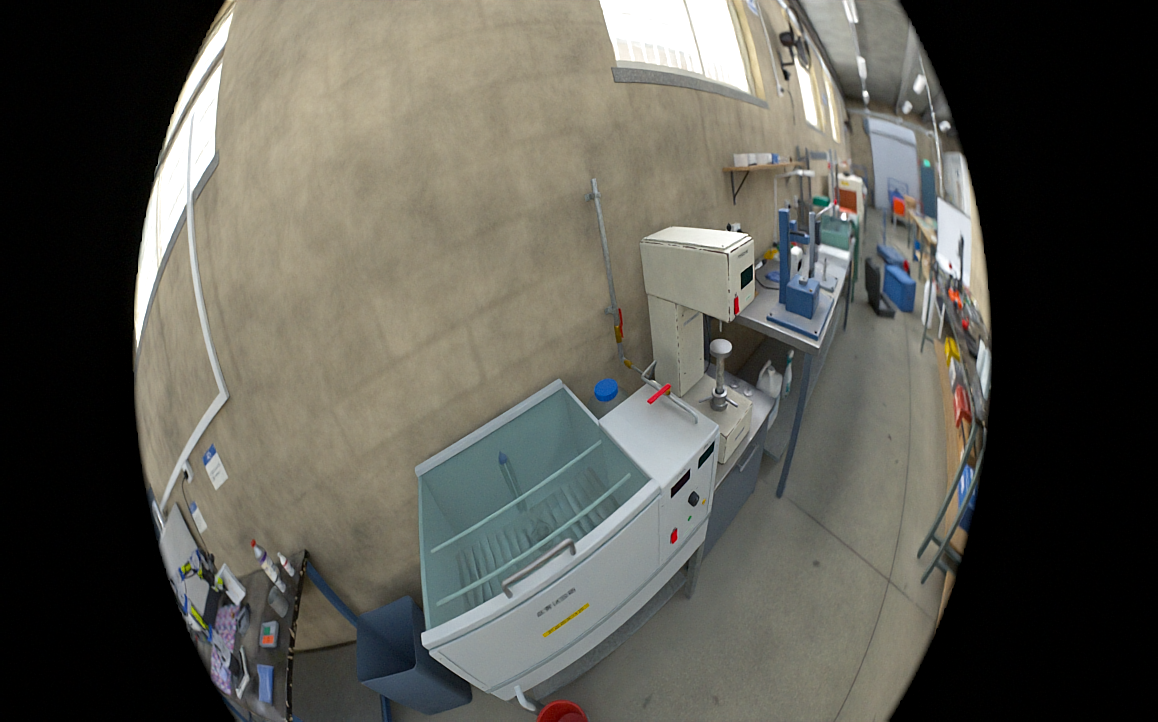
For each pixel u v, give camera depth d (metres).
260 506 0.589
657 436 0.727
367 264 0.726
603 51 0.887
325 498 0.775
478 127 0.785
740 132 1.377
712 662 0.756
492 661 0.505
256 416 0.565
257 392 0.560
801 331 0.914
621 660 0.921
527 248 0.968
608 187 1.053
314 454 0.730
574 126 0.928
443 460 0.914
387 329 0.804
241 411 0.515
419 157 0.725
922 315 1.107
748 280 0.755
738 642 0.763
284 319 0.597
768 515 1.144
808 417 1.445
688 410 0.725
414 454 0.936
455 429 0.994
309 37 0.359
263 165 0.417
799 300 0.964
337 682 0.655
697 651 0.826
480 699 0.859
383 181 0.688
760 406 1.051
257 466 0.578
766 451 1.266
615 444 0.779
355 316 0.739
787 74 1.549
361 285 0.730
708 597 0.996
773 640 0.672
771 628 0.719
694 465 0.653
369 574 0.923
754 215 1.613
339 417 0.767
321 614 0.803
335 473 0.787
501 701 0.852
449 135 0.750
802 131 1.968
